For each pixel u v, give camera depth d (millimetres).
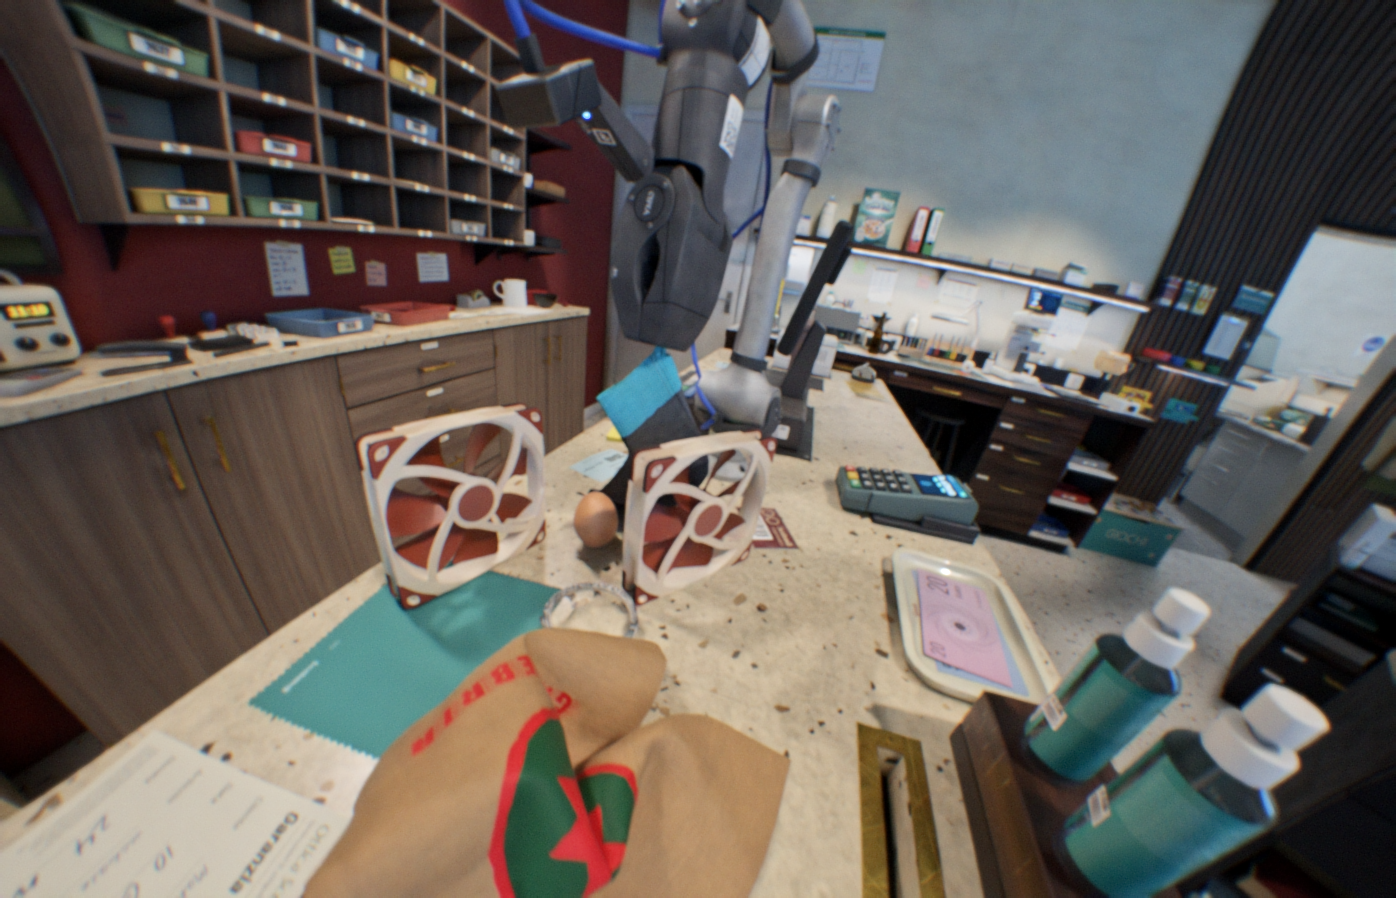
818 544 474
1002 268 2169
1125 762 1164
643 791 207
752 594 385
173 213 683
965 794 234
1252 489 2593
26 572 541
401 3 1026
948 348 2400
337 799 193
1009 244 2222
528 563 381
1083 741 181
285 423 937
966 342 2483
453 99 1349
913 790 239
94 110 533
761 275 511
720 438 352
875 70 2072
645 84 2419
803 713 281
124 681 694
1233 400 2911
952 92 2016
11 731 705
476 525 337
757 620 356
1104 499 2089
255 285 1031
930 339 2397
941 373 2084
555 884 138
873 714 286
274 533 965
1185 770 145
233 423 826
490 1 1423
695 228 291
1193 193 1831
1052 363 2379
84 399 572
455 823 126
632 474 309
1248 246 1821
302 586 1064
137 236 761
